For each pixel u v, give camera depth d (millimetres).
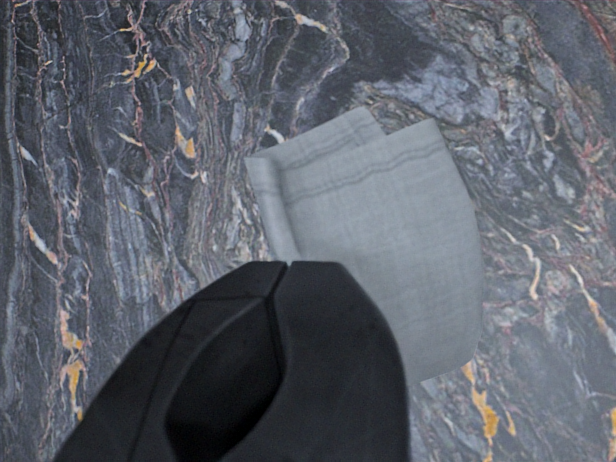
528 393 290
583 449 278
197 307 122
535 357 293
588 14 327
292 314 115
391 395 89
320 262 144
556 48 327
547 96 322
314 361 98
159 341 109
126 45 410
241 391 125
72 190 393
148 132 388
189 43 396
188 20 400
